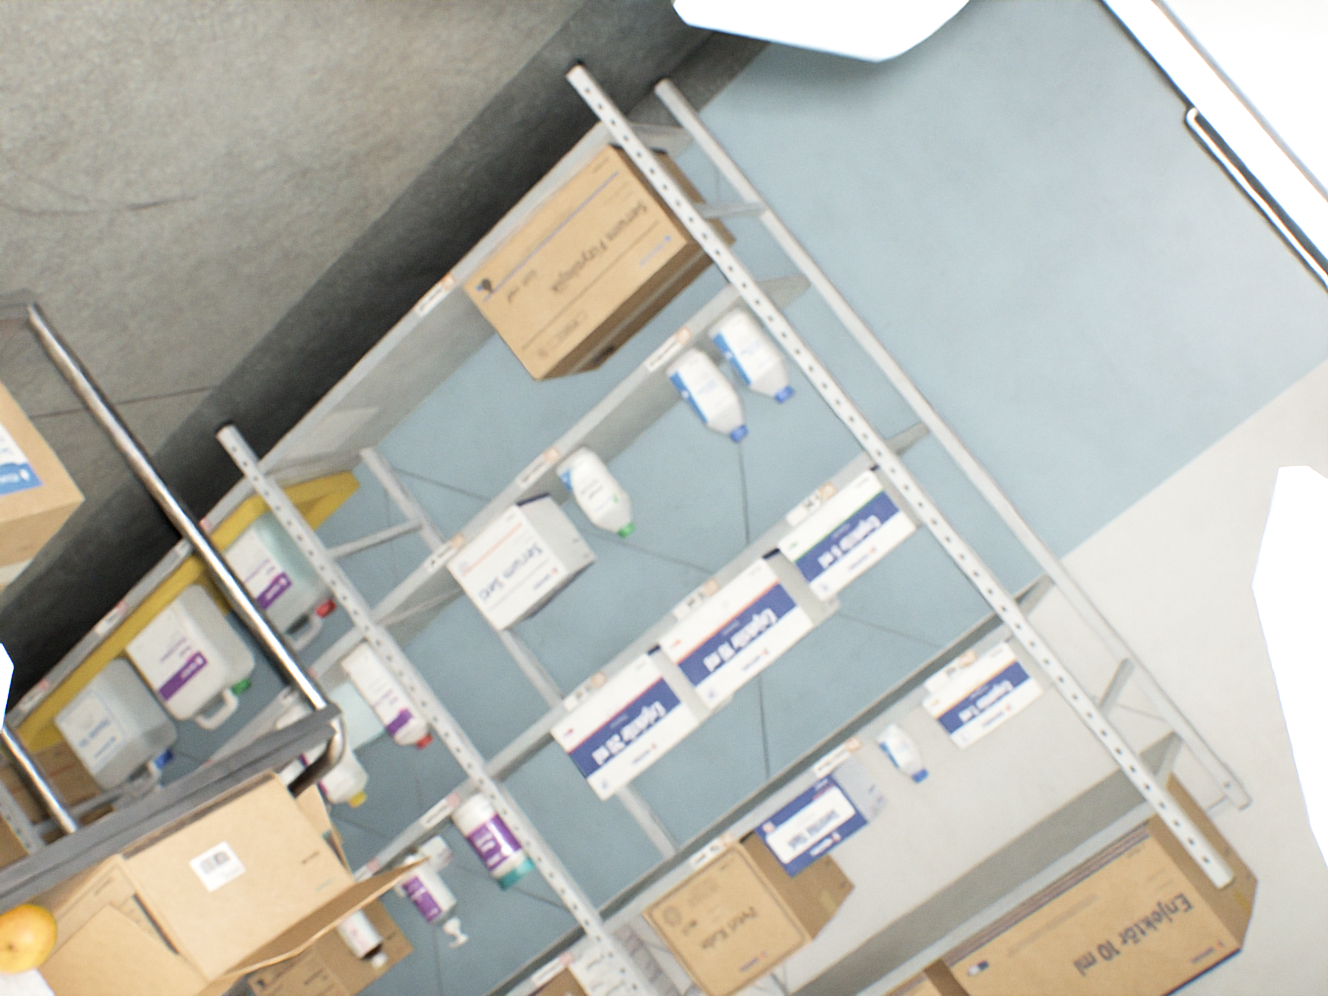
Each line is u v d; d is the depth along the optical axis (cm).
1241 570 336.2
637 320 352.2
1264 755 339.6
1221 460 334.6
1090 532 345.7
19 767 238.6
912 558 360.0
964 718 317.3
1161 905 309.0
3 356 268.7
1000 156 341.7
